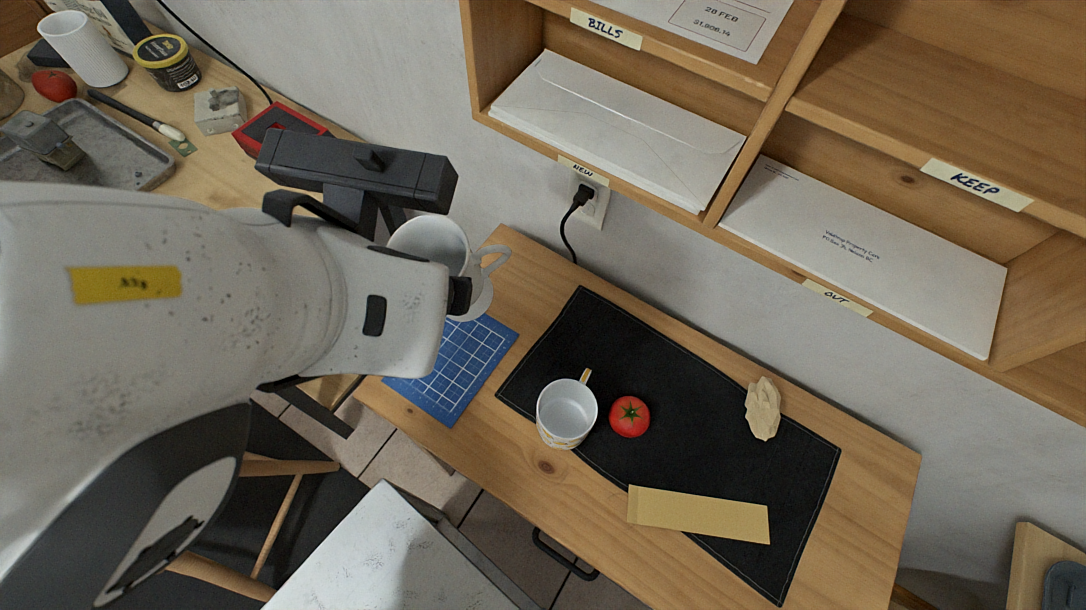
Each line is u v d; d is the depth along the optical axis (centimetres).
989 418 62.5
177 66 96.6
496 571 114.7
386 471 137.1
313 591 69.7
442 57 67.8
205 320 16.2
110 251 13.9
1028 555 67.1
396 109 84.2
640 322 78.7
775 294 67.0
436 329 25.5
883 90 32.4
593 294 80.8
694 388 73.8
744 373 75.8
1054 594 64.7
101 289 13.3
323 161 29.6
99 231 14.0
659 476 67.3
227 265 17.4
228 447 19.7
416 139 88.0
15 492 14.1
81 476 15.5
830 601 61.4
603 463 67.7
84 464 15.3
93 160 90.5
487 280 54.9
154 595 120.0
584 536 63.5
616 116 48.8
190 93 100.7
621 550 63.0
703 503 65.7
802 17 36.1
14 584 15.6
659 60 48.1
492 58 47.4
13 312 11.7
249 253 18.7
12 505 14.4
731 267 67.7
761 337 76.1
